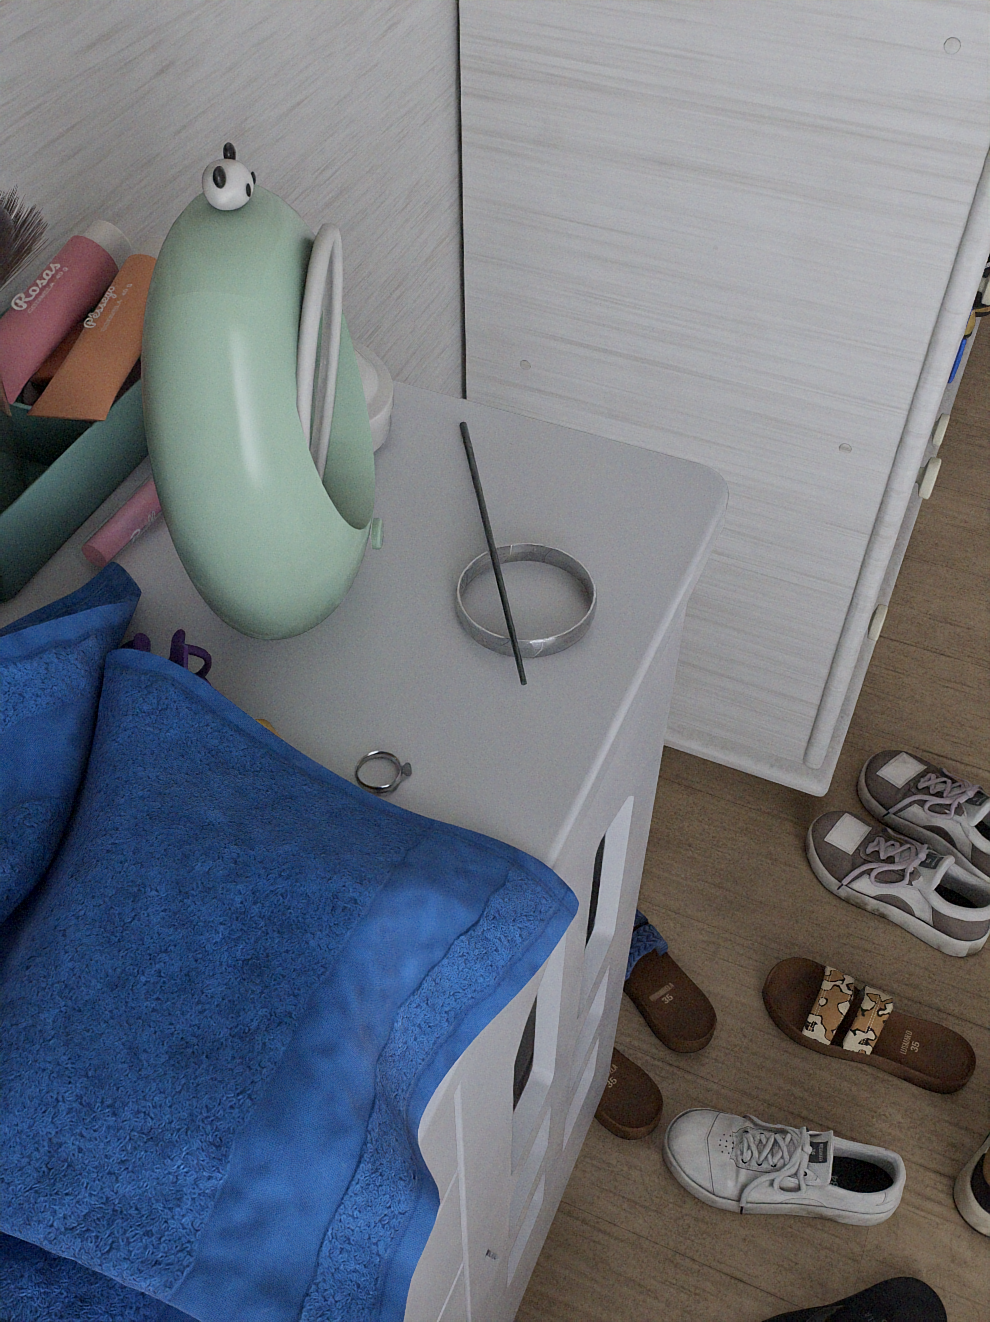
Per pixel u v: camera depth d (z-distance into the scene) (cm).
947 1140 137.8
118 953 41.8
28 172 70.2
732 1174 130.5
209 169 46.4
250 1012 40.3
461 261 131.2
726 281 118.3
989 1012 147.8
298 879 43.6
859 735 175.1
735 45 103.1
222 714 51.3
